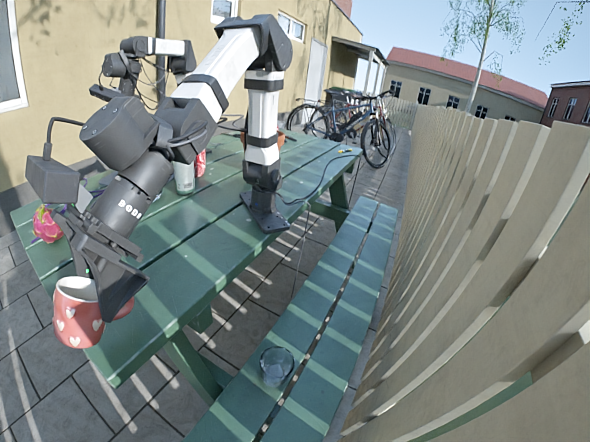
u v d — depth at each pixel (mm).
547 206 193
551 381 111
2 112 1143
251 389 518
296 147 1233
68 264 405
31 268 1195
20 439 481
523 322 179
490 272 295
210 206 644
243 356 1006
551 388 107
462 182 582
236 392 508
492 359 205
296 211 669
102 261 210
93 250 192
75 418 627
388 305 1101
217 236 538
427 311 522
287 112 5022
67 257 419
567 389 92
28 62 1132
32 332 862
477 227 400
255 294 1321
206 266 457
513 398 143
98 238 228
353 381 929
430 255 700
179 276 427
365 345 1088
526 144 264
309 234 1850
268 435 428
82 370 797
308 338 655
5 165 1268
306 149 1194
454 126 852
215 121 318
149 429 677
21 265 1194
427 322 489
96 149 200
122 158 220
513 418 129
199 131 290
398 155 4399
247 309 1230
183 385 854
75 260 254
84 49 1463
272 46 351
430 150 1465
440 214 742
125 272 246
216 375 569
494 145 398
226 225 577
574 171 153
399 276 1139
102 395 737
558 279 148
